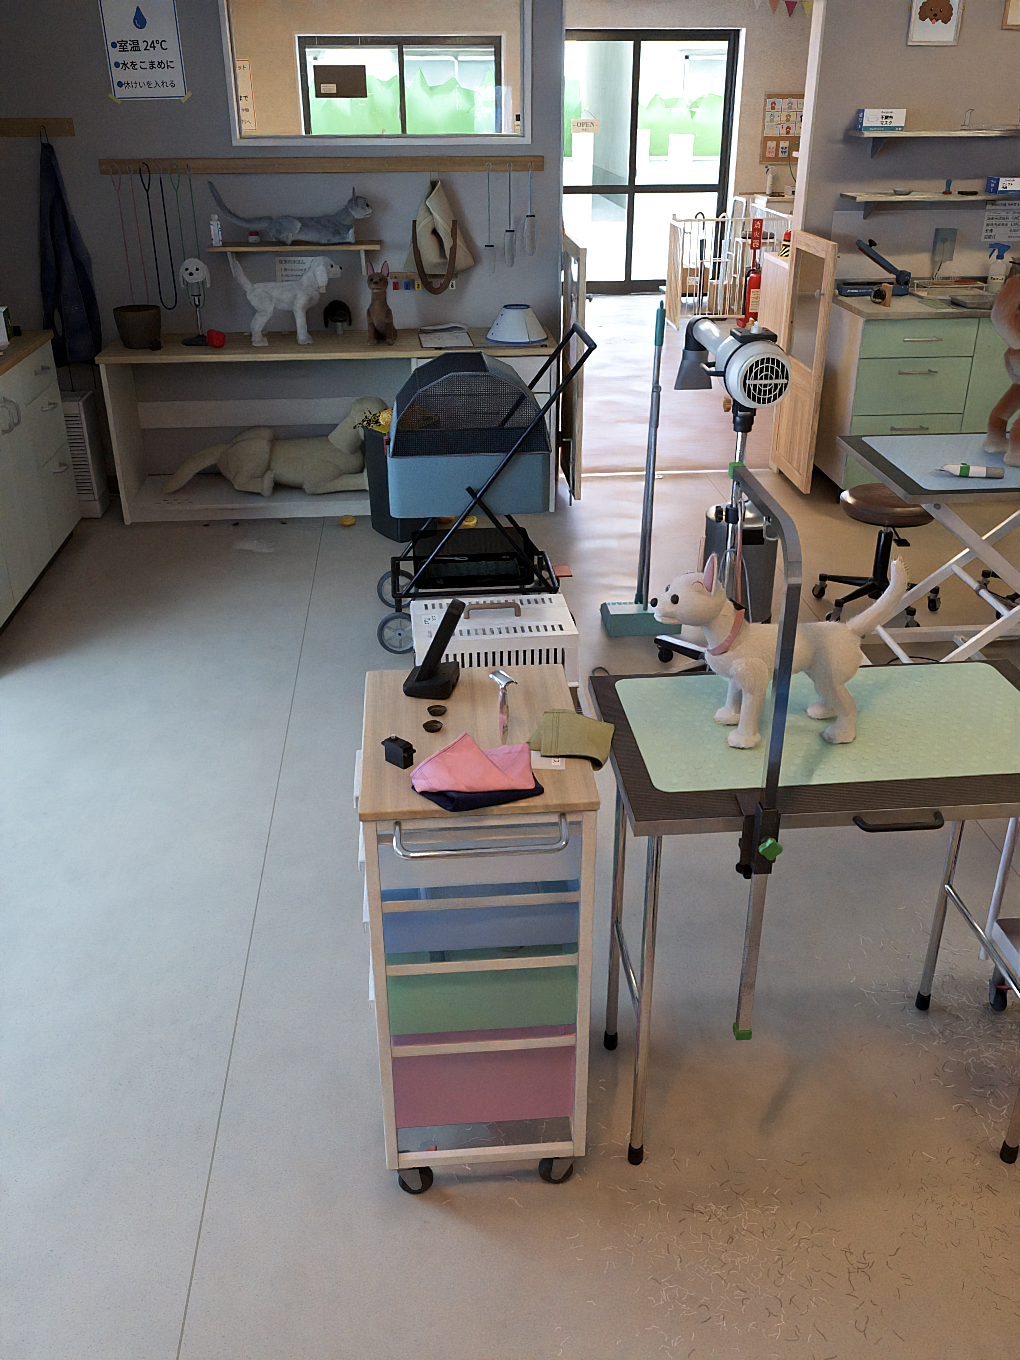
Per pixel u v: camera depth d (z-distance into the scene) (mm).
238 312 5247
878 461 3455
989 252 5406
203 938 2654
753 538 3939
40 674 3843
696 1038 2372
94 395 5355
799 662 1800
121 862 2914
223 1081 2273
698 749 1842
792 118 9957
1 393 4078
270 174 5006
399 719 1894
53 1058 2328
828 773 1777
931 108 5110
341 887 2821
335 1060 2321
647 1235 1967
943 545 4890
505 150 5042
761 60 9748
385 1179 2069
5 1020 2423
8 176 4926
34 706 3645
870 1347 1792
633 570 4649
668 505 5362
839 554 4800
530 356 4972
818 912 2731
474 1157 1988
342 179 5039
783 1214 2003
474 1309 1849
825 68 5003
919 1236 1964
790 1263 1920
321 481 5221
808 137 5132
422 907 1765
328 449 5216
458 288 5280
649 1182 2062
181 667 3886
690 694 2008
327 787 3222
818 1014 2432
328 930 2678
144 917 2721
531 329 5036
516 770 1709
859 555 4789
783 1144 2135
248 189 5025
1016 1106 2044
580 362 3614
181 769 3308
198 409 5407
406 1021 1884
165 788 3219
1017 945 2363
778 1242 1955
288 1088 2257
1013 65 5060
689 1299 1863
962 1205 2018
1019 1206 2016
